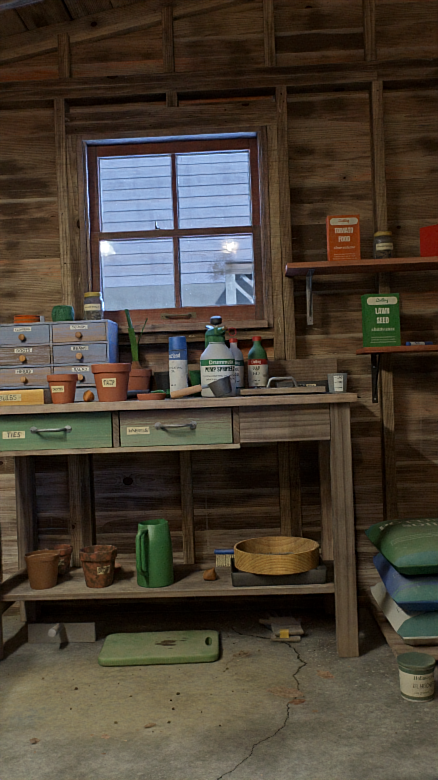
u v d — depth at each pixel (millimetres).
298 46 2979
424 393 2976
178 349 2582
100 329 2699
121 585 2571
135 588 2526
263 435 2400
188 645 2472
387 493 2891
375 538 2619
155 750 1826
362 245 2980
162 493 3023
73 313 2810
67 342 2704
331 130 2978
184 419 2410
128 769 1740
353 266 2702
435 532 2444
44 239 3030
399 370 2979
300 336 2990
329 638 2571
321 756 1767
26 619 2884
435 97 2957
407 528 2528
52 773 1735
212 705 2070
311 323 2892
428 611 2357
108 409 2381
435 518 2688
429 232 2754
